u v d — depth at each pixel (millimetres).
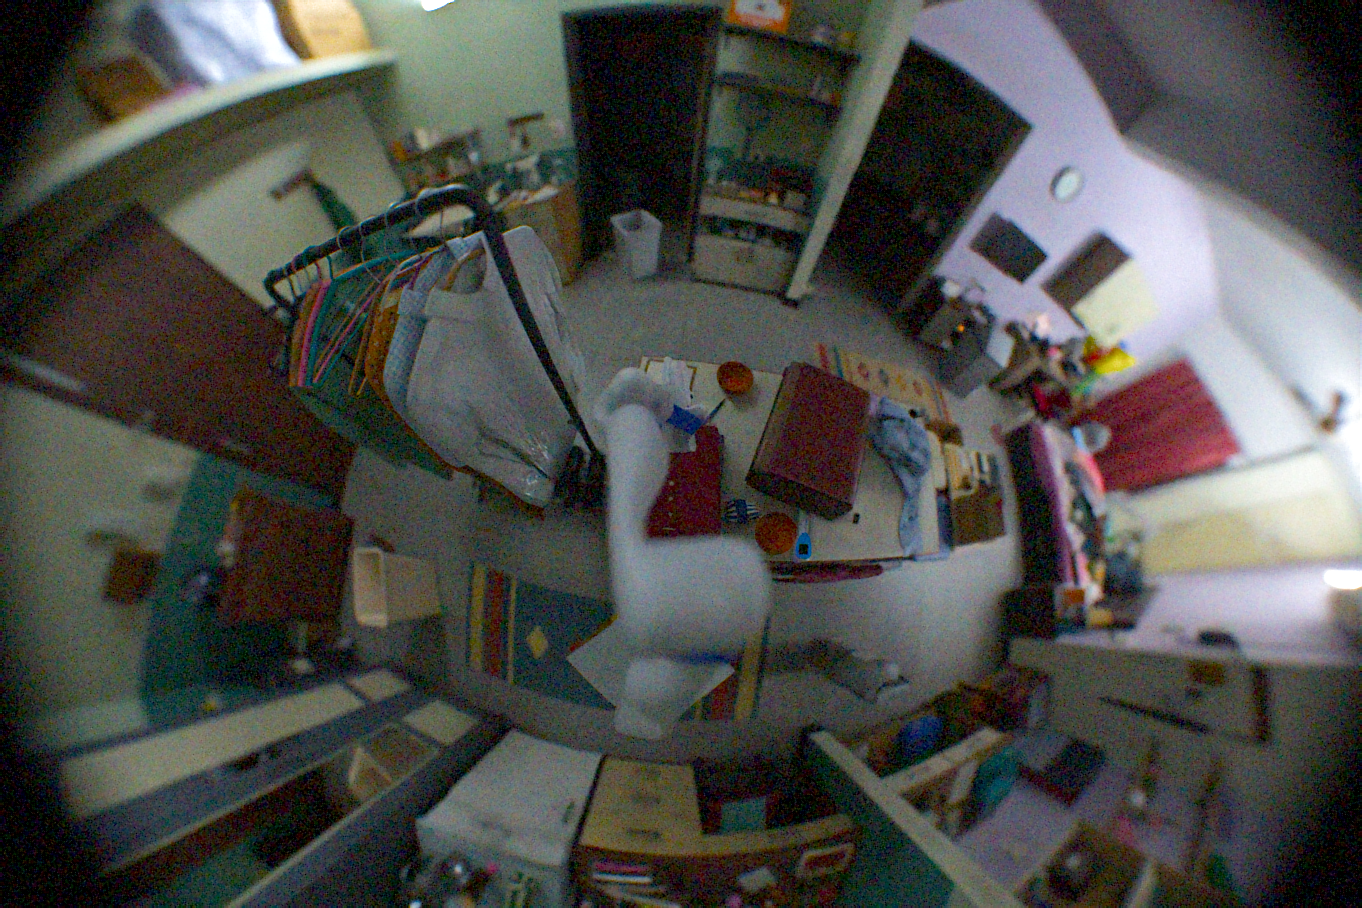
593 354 1905
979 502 1021
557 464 885
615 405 421
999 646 1252
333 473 1198
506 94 764
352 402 558
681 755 1036
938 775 465
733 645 199
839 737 1081
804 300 2301
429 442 397
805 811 672
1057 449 1518
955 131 1192
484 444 516
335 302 405
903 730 944
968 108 849
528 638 1231
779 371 1970
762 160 1345
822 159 1194
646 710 262
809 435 768
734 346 2014
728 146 1294
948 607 1416
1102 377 1614
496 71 601
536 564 1401
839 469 730
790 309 2230
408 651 1017
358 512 1282
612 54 1371
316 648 706
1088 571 989
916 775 525
